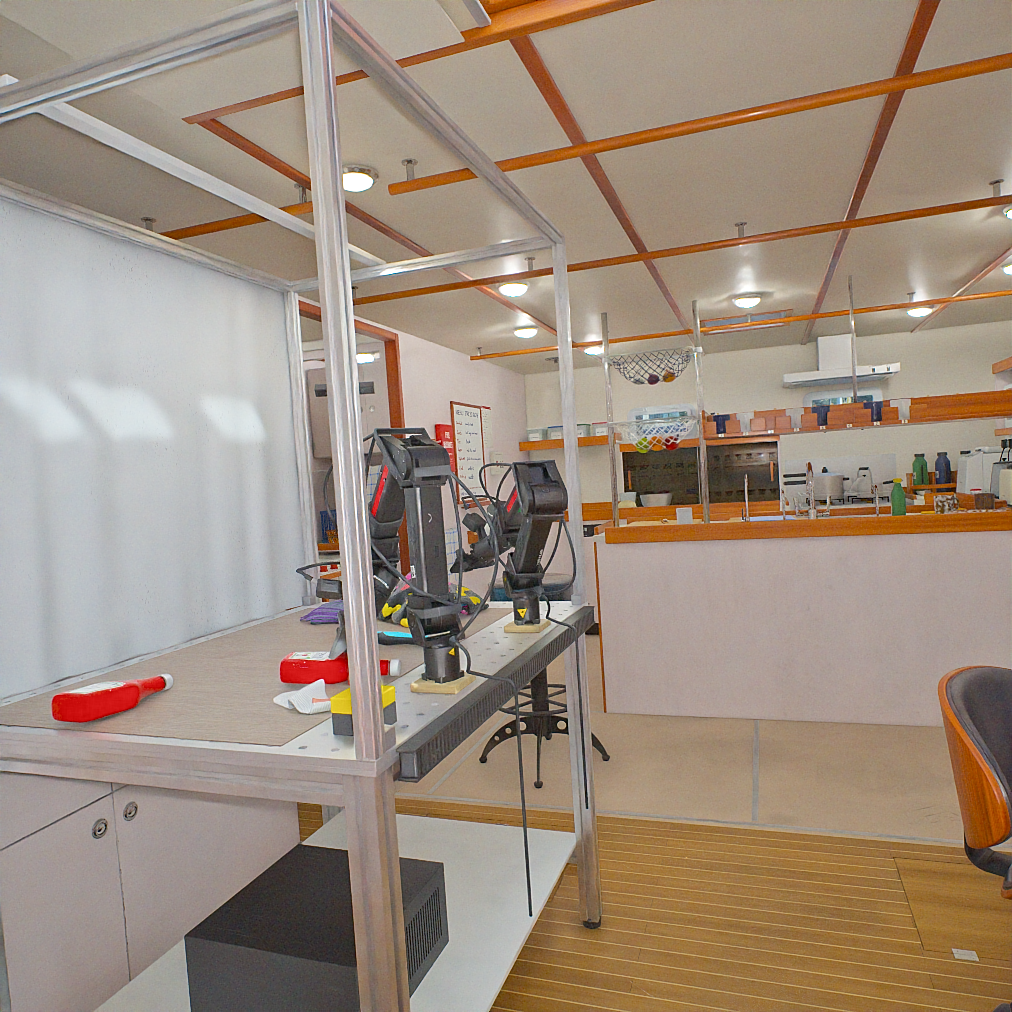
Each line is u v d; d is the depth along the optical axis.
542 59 1.472
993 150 2.088
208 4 1.168
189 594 1.843
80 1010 1.545
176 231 2.141
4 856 1.409
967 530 3.170
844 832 2.415
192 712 1.210
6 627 1.405
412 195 2.136
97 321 1.622
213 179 1.484
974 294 3.841
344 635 1.339
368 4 1.194
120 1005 1.470
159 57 0.995
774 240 2.816
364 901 0.986
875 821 2.476
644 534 3.612
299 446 2.249
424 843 2.044
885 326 4.953
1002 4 1.394
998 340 5.065
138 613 1.696
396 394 3.993
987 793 1.188
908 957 1.804
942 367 5.183
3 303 1.427
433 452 1.260
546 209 2.322
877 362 5.311
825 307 4.174
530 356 5.228
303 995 1.305
